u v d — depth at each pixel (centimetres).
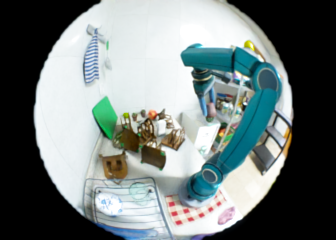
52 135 13.7
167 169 41.3
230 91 112.2
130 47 63.7
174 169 41.3
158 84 85.0
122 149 50.5
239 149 12.2
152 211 22.4
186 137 64.0
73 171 19.7
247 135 10.9
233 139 13.2
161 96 91.0
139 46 65.2
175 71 83.2
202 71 24.5
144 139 57.8
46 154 8.2
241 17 52.1
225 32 71.2
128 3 38.6
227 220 12.1
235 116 88.9
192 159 46.9
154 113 80.5
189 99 100.6
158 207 24.1
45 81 9.1
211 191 19.0
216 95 108.3
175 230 14.6
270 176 61.8
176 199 27.5
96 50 34.8
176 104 99.2
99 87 55.2
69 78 22.9
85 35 24.3
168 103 96.3
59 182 8.7
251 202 43.2
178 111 103.7
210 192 19.6
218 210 19.8
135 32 58.2
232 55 10.6
